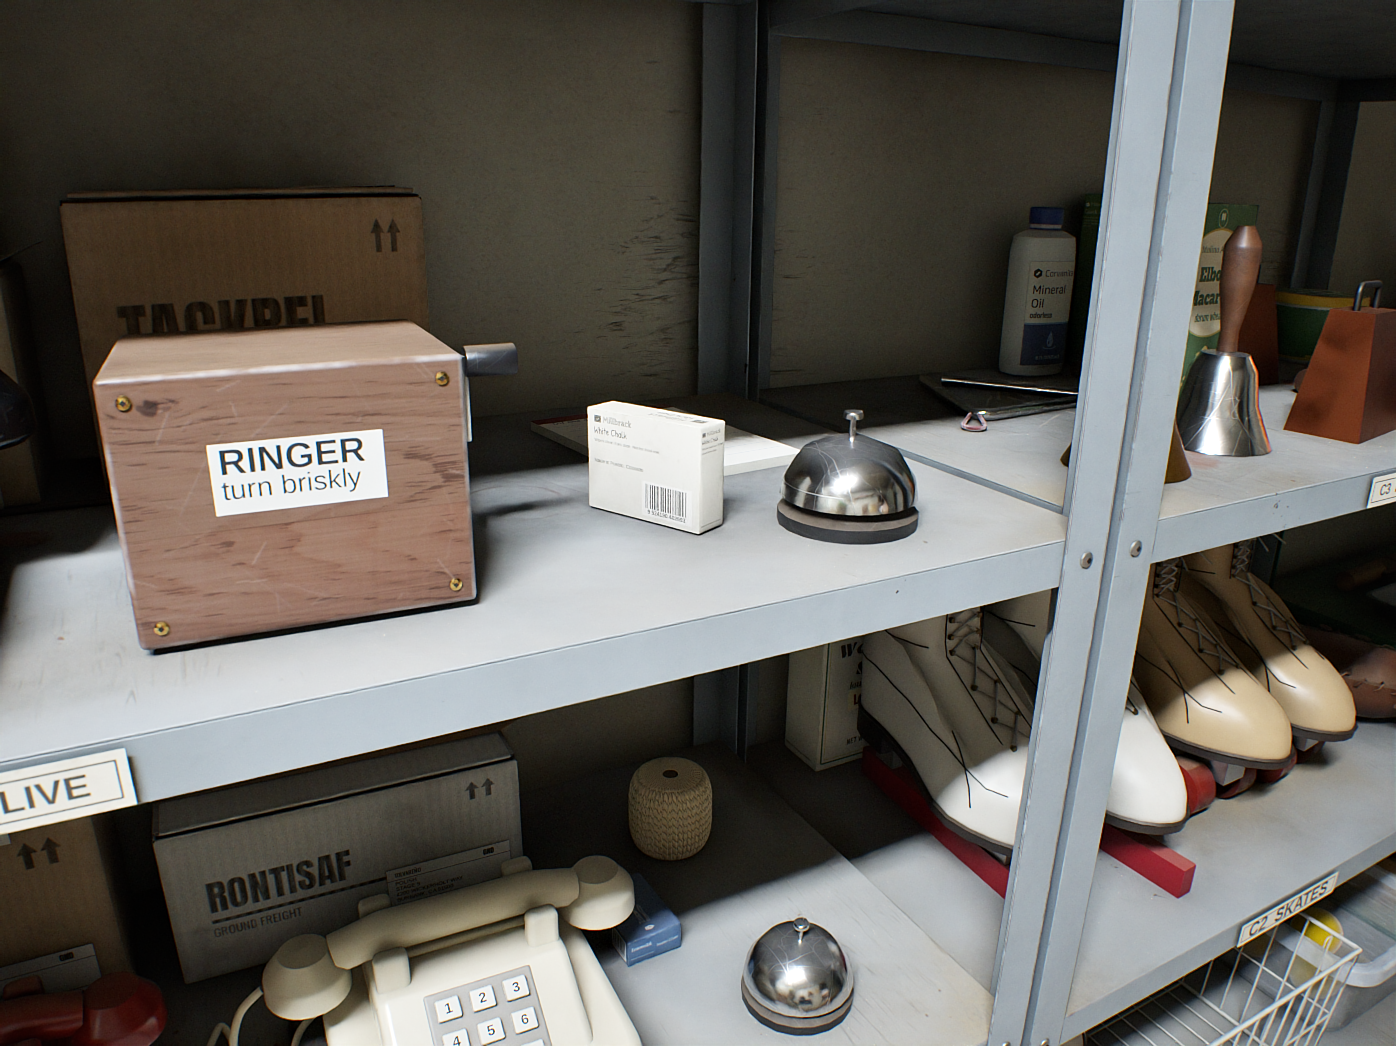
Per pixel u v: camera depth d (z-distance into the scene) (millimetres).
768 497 638
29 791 341
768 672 1113
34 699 378
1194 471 711
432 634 441
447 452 440
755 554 541
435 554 451
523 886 672
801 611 491
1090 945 809
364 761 778
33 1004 556
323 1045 680
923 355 1086
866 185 987
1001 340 1070
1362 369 794
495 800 798
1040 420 860
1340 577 1489
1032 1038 719
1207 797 958
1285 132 1270
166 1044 674
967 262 1077
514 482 664
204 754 371
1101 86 1095
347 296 664
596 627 450
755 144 874
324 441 415
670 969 757
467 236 819
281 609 429
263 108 720
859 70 945
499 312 851
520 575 508
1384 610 1383
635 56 840
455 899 655
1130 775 847
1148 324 551
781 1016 701
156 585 403
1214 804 997
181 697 382
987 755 836
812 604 493
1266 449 762
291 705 382
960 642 884
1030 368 1052
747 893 842
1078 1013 745
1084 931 825
